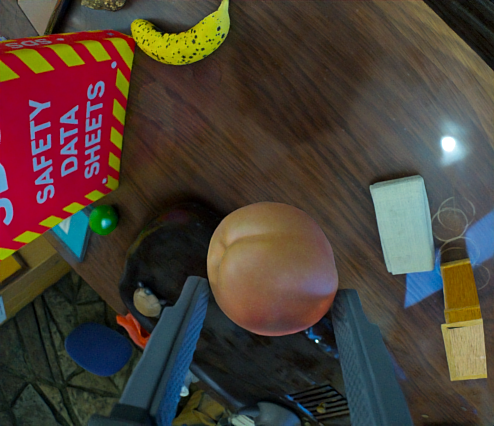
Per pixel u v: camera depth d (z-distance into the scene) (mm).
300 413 576
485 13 256
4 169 304
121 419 92
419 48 269
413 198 316
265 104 366
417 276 384
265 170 408
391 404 103
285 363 512
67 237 695
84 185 454
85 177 448
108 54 362
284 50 326
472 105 270
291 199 412
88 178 455
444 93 278
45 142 344
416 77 283
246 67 353
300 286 154
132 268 550
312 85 332
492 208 304
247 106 376
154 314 571
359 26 283
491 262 330
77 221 640
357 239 398
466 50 249
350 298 168
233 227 173
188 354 144
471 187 306
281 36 320
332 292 167
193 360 639
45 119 327
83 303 1380
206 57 366
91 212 548
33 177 352
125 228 593
